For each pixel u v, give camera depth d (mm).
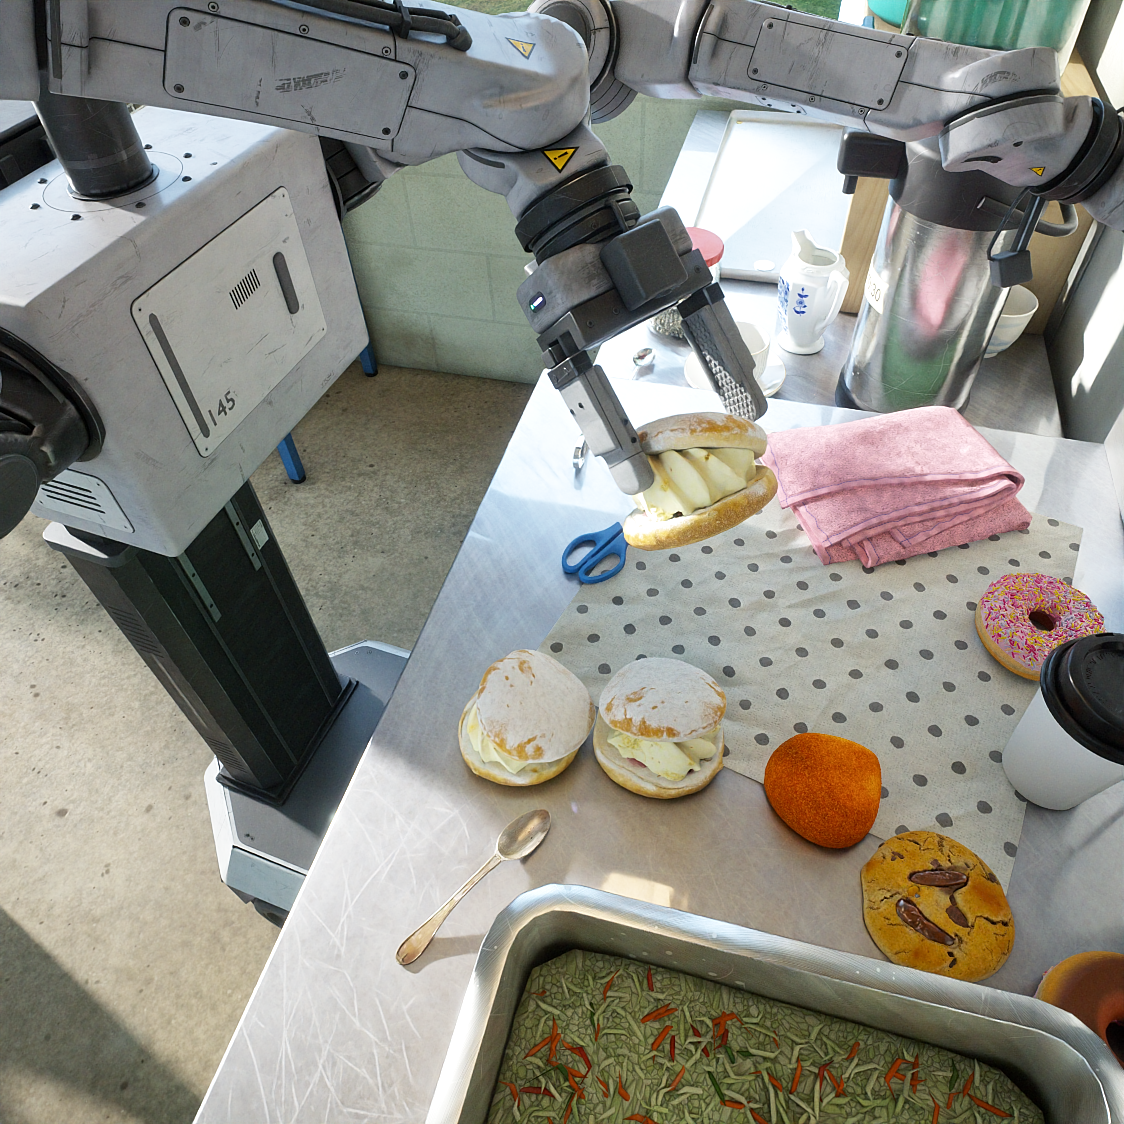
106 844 1519
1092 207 571
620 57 649
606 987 458
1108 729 484
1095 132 555
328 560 1970
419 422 2300
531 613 711
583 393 442
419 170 1985
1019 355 1091
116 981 1359
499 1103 428
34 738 1675
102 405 572
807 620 693
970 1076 430
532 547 761
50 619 1882
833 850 564
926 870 534
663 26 628
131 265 566
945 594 705
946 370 907
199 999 1337
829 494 760
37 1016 1326
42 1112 1235
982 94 538
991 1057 434
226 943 1395
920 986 416
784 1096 425
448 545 1987
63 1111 1235
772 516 774
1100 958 479
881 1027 444
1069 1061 399
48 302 515
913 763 603
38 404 543
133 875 1479
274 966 528
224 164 633
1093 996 463
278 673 1208
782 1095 422
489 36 410
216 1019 1316
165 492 650
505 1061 440
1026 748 557
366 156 770
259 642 1144
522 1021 451
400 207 2074
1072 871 547
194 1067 1271
